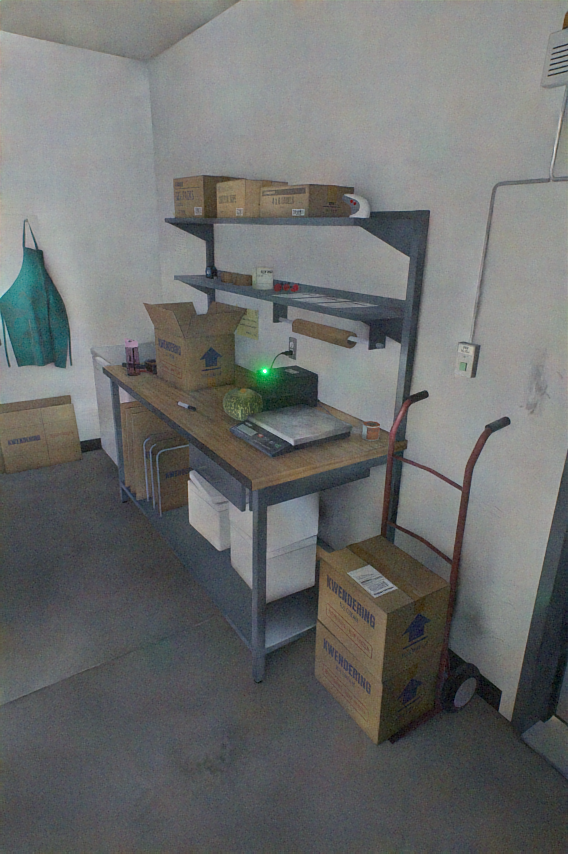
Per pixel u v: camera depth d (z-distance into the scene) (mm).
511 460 1819
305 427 2125
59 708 2034
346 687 1998
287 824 1663
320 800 1732
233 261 3194
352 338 2119
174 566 2872
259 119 2722
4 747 1888
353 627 1881
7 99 3365
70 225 3750
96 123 3659
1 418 3841
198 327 2658
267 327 2996
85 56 3520
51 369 3960
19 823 1660
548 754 1903
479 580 2026
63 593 2651
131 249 4018
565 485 1662
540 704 1990
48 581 2738
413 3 1853
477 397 1890
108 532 3177
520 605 1892
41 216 3640
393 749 1902
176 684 2142
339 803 1725
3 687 2123
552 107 1525
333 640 2012
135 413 2998
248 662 2254
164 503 3079
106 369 3157
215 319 2679
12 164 3471
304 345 2723
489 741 1945
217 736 1932
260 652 2100
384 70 2001
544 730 1990
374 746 1911
